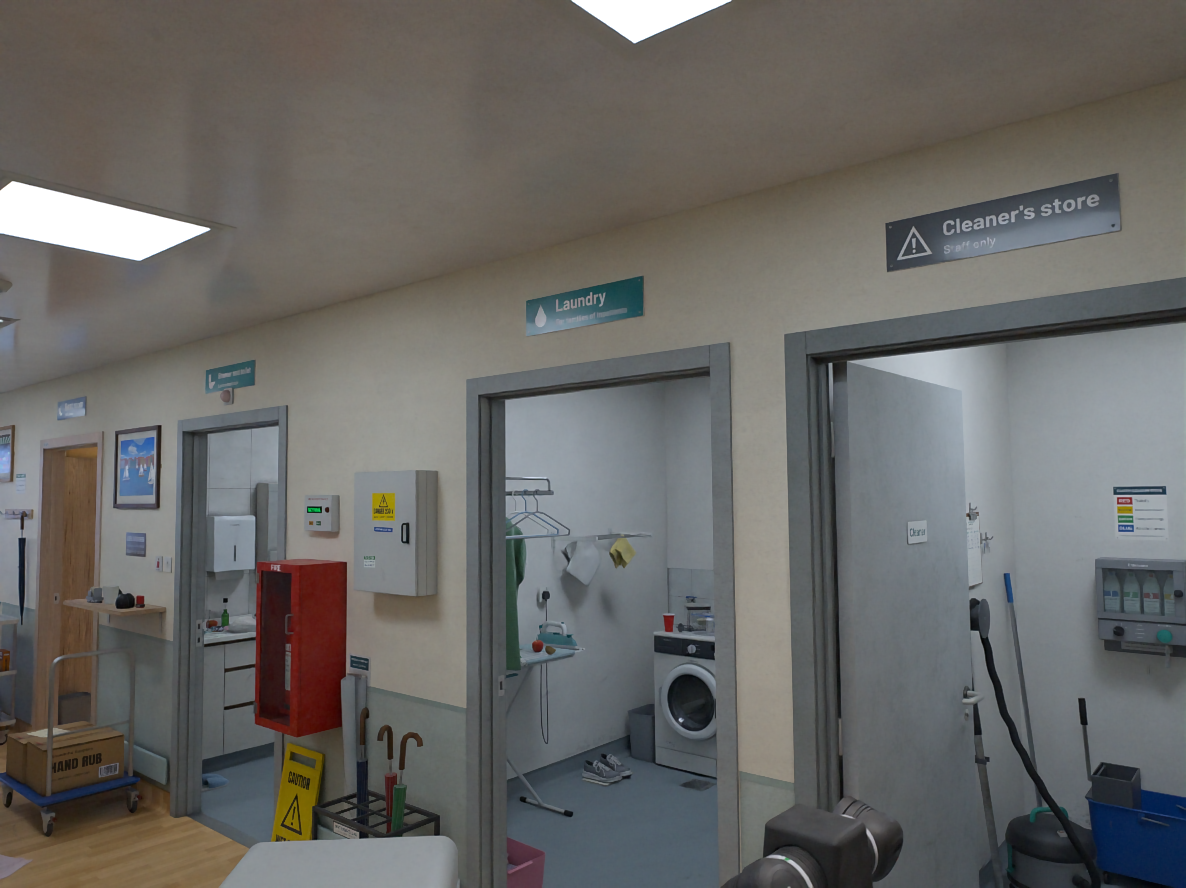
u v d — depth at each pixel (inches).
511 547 153.47
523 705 193.49
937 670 109.12
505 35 62.86
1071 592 161.19
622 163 87.32
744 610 94.58
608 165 87.82
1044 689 163.47
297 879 73.68
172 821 177.63
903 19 61.22
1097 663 157.96
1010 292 78.16
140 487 197.27
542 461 202.15
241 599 233.23
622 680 221.98
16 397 258.20
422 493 127.00
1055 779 161.63
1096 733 157.60
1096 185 73.83
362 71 67.96
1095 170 74.11
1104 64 67.94
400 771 119.69
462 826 122.64
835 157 86.28
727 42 64.13
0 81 68.96
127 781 183.14
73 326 166.22
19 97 71.73
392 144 82.07
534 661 171.80
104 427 213.37
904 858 98.57
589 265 111.41
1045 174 76.66
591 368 109.84
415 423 133.42
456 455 126.84
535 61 66.67
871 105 74.77
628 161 86.81
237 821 177.26
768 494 93.26
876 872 50.88
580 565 204.07
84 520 256.73
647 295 105.08
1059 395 163.88
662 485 240.14
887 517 99.52
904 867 98.45
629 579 226.29
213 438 229.24
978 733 134.14
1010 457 168.89
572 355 112.69
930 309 82.78
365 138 80.64
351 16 60.18
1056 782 161.50
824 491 91.00
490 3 58.76
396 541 128.46
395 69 67.70
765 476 93.58
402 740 119.70
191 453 185.39
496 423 125.32
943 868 107.48
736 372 96.48
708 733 199.54
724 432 96.63
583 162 86.96
